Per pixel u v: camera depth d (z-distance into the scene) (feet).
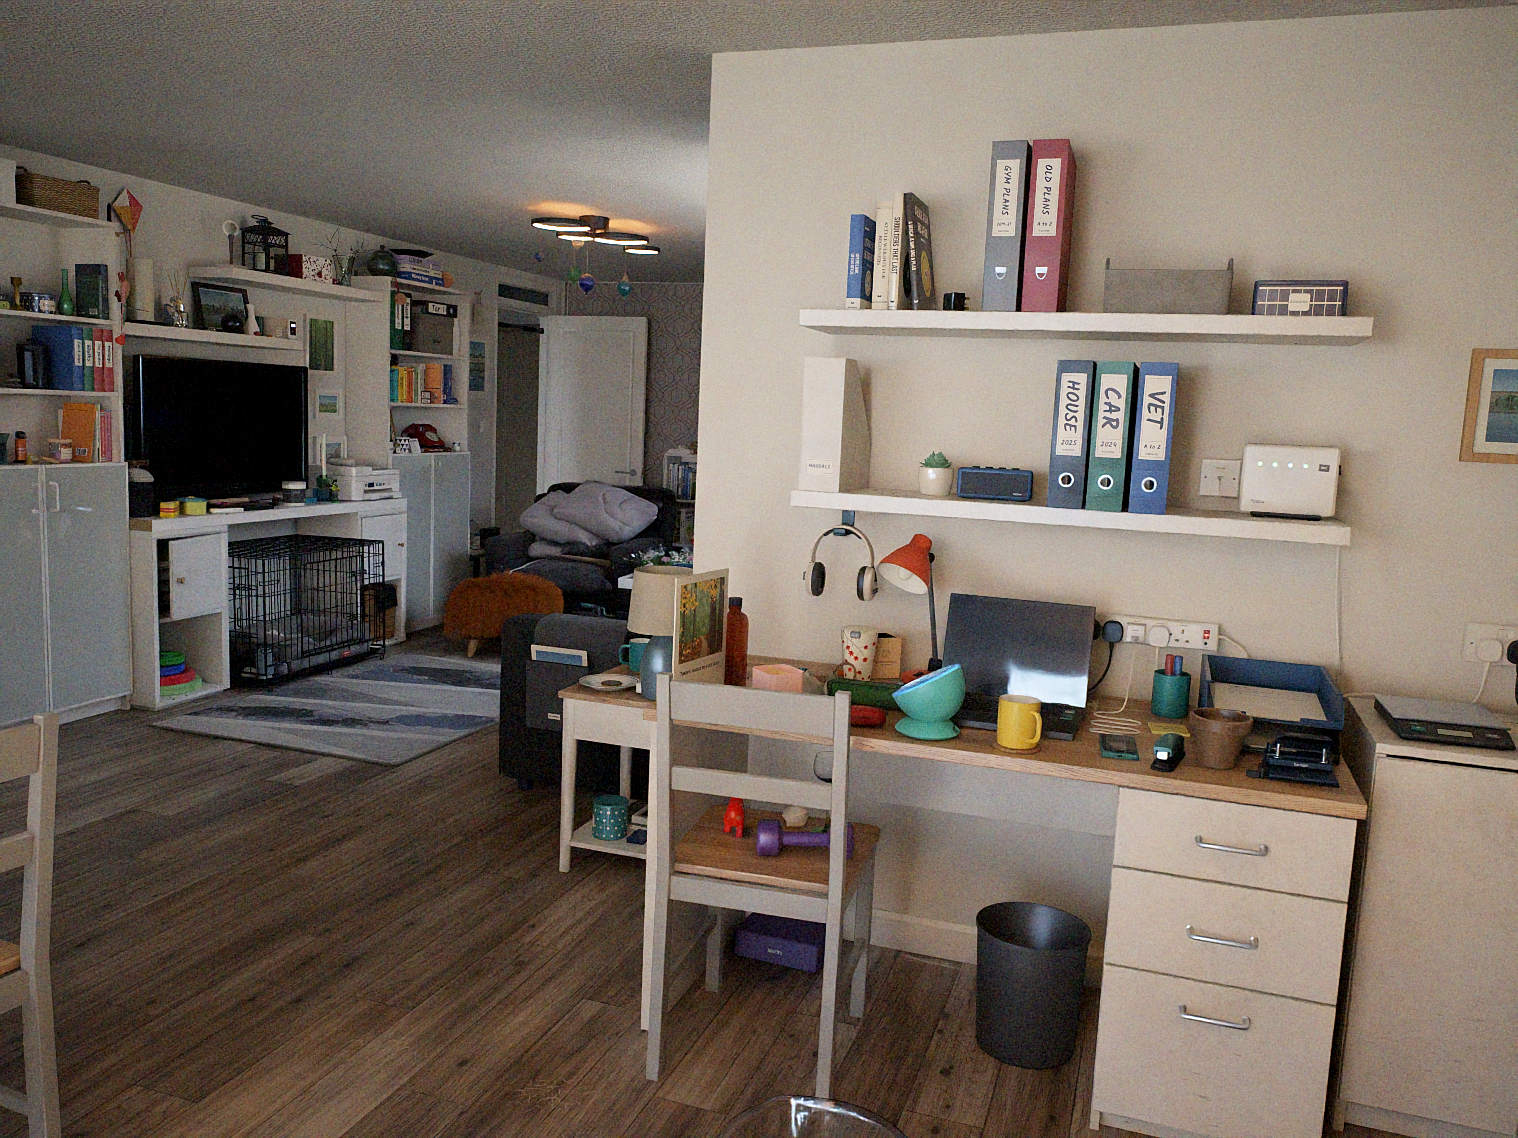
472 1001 8.954
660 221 18.983
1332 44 8.398
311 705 17.040
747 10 8.806
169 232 17.666
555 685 13.102
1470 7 8.091
